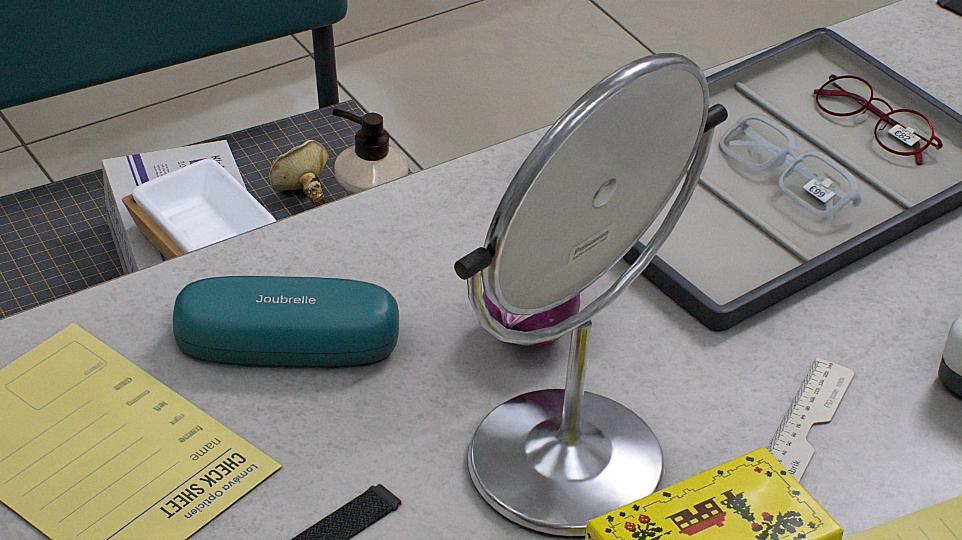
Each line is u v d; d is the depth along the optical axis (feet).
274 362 4.760
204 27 6.468
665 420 4.723
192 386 4.729
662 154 4.153
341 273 5.057
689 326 4.974
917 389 4.846
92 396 4.678
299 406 4.697
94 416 4.630
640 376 4.831
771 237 5.218
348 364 4.780
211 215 6.022
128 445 4.567
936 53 5.923
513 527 4.449
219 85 9.795
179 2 6.382
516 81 9.943
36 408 4.640
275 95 9.756
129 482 4.483
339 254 5.112
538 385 4.790
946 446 4.706
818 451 4.672
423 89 9.854
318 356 4.747
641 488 4.500
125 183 6.228
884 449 4.688
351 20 10.270
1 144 9.362
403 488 4.520
